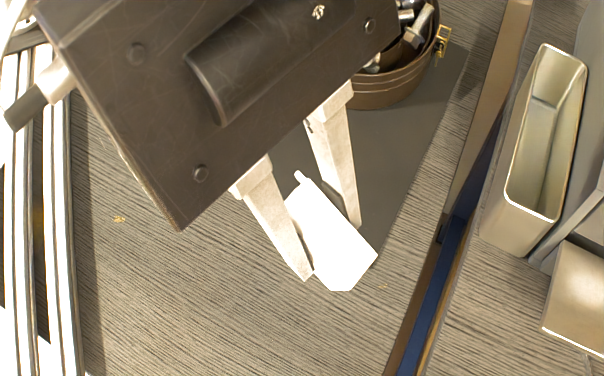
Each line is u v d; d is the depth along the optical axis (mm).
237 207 675
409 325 1410
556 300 435
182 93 181
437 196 679
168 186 195
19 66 741
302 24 184
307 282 636
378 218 664
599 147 406
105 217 671
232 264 646
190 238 659
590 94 486
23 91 716
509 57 968
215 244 656
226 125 188
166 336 611
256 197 245
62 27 149
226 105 178
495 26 791
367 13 222
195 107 187
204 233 662
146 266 645
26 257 624
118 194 684
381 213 666
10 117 159
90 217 671
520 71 635
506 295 524
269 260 648
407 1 721
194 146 195
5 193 651
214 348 605
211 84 173
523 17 878
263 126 213
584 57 559
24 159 675
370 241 652
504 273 533
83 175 695
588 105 482
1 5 713
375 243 651
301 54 191
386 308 623
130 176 694
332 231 299
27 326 583
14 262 619
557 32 661
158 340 609
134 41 160
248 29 178
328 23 191
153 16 160
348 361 599
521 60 643
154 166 187
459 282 531
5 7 718
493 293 525
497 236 511
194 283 636
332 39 216
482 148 1118
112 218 670
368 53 234
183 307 625
